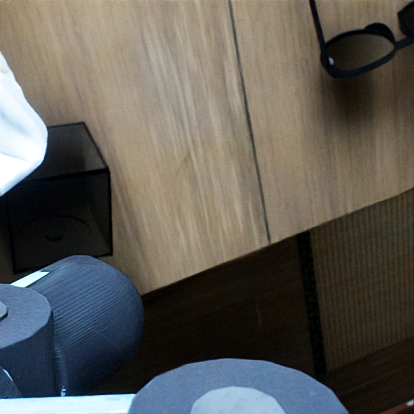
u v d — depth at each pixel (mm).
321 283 1916
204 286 1789
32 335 126
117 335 145
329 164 757
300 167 746
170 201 713
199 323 1847
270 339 1965
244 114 691
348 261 1908
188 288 1775
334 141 744
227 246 767
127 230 714
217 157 706
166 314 1794
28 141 473
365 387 2216
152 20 614
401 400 2313
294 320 1959
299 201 769
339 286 1945
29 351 126
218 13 631
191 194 718
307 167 749
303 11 657
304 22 663
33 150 475
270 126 708
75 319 139
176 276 764
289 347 2007
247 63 665
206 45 642
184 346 1870
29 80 604
